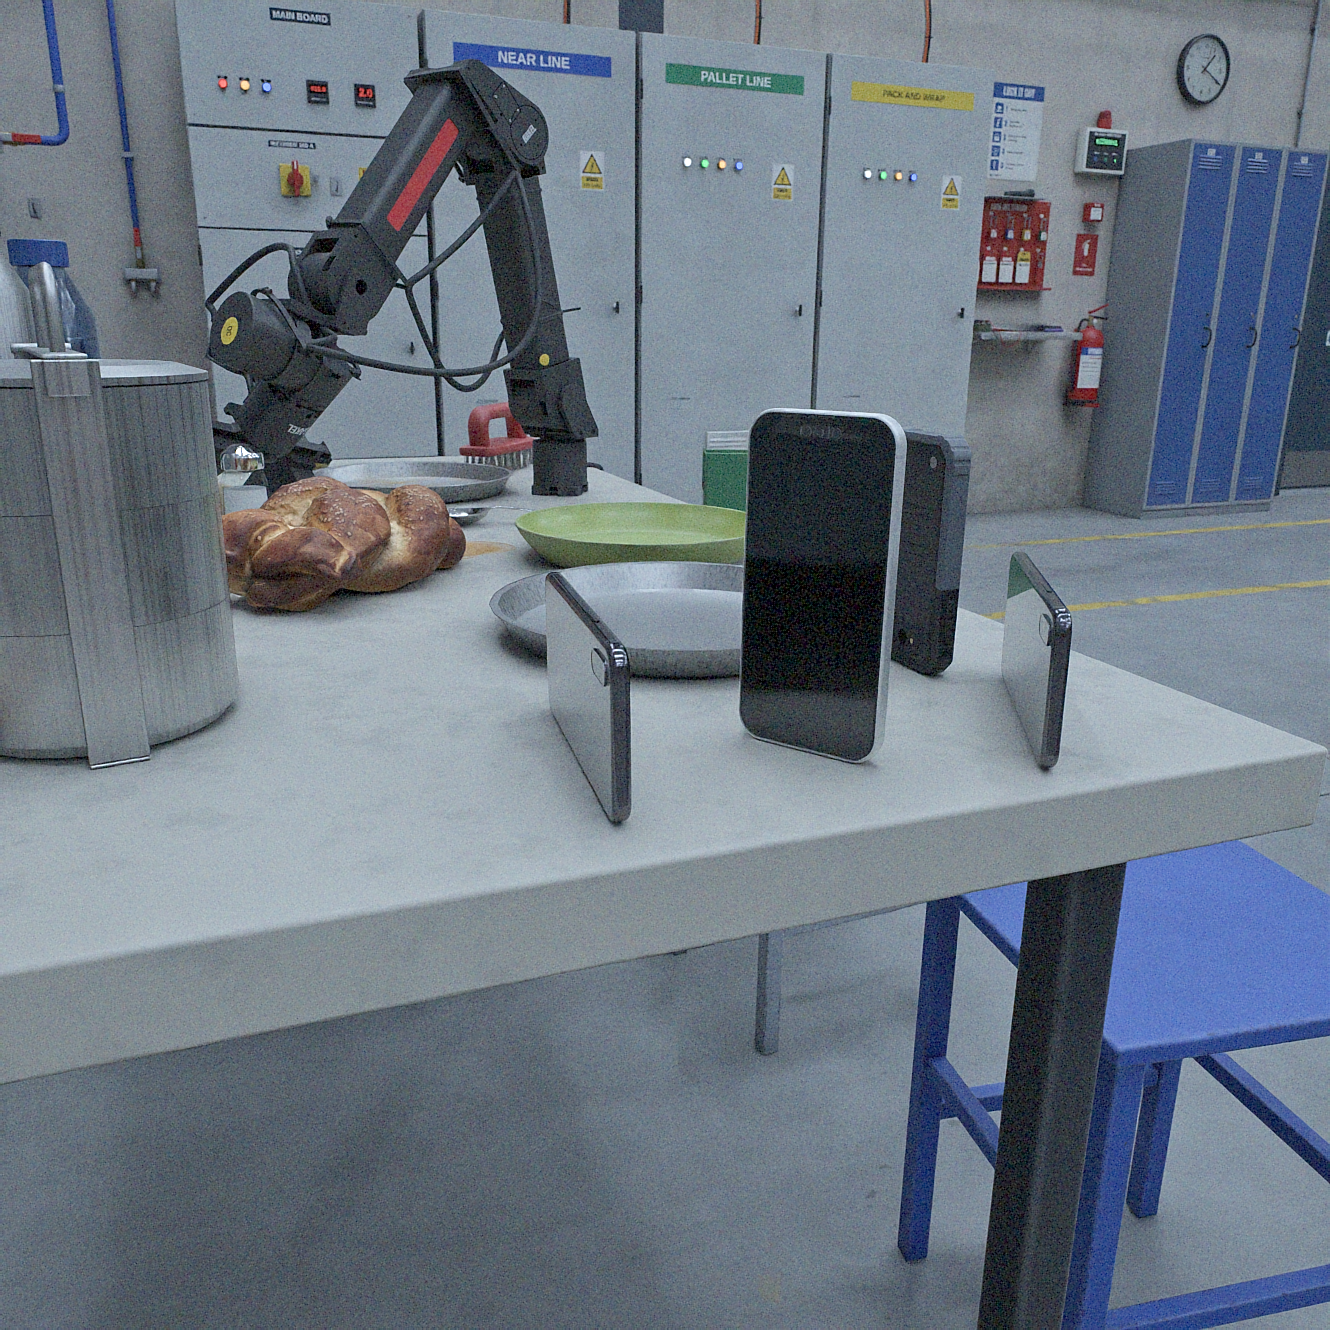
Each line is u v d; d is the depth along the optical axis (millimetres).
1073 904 560
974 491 5924
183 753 499
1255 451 5961
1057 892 567
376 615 738
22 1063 342
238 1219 1224
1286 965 881
